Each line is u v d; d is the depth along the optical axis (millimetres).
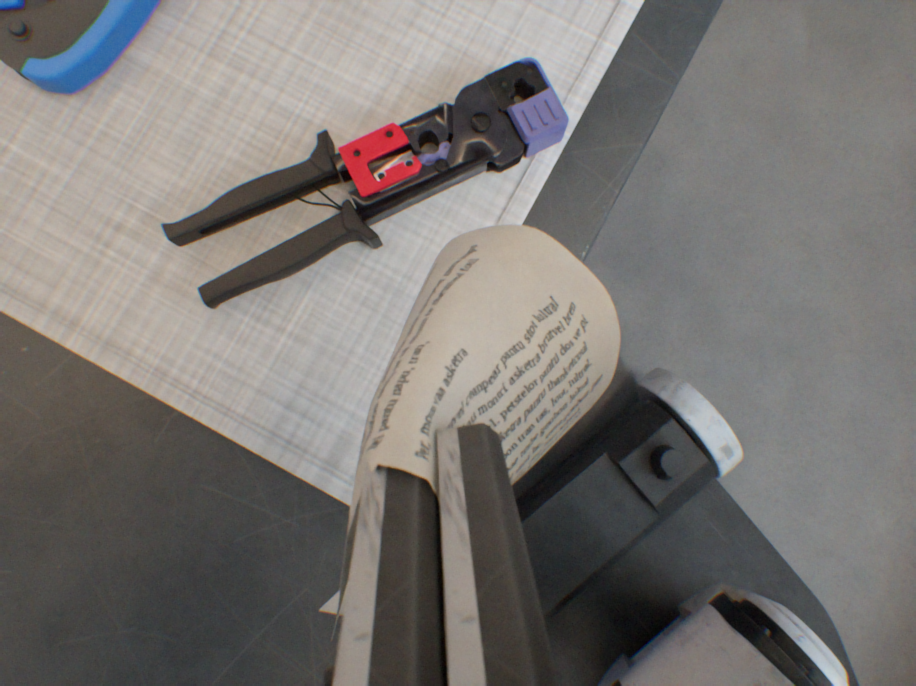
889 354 1208
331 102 361
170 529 337
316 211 353
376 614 64
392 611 64
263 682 328
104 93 362
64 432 343
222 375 343
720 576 1000
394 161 336
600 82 364
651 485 974
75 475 341
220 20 366
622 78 364
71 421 344
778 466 1185
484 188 355
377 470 89
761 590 997
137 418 344
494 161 339
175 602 333
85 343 346
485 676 55
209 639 331
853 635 1151
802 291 1222
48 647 331
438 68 363
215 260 351
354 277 349
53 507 339
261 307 348
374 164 356
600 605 996
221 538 337
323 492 339
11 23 342
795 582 998
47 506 339
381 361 344
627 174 358
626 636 990
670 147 1255
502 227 141
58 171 357
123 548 336
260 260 331
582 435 1193
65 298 349
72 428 343
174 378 343
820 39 1279
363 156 333
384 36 365
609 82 364
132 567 335
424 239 351
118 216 354
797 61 1274
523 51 363
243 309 347
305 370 344
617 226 1238
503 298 122
